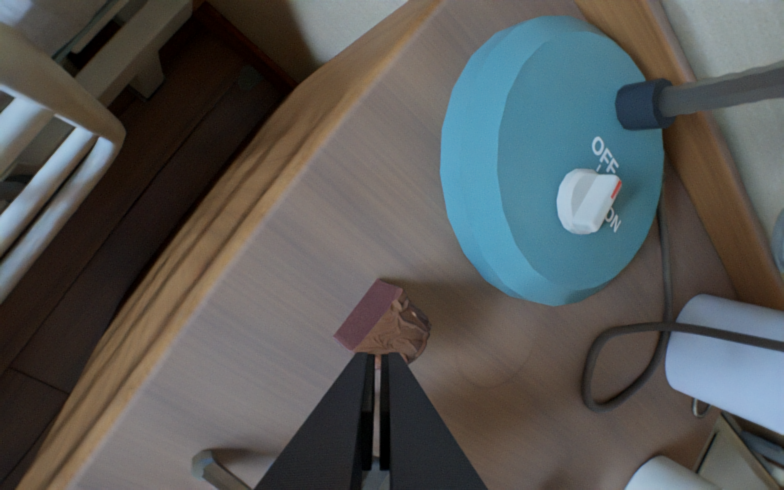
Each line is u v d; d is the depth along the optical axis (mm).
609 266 196
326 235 159
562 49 167
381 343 149
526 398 220
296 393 162
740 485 453
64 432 231
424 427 68
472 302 194
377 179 166
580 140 175
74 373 637
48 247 602
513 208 164
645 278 257
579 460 251
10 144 176
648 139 199
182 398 142
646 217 206
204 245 244
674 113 167
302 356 161
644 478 275
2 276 349
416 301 181
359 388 85
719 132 217
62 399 633
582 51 172
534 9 191
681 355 270
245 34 630
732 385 241
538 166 167
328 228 160
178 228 563
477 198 164
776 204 286
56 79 160
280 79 678
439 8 169
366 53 251
